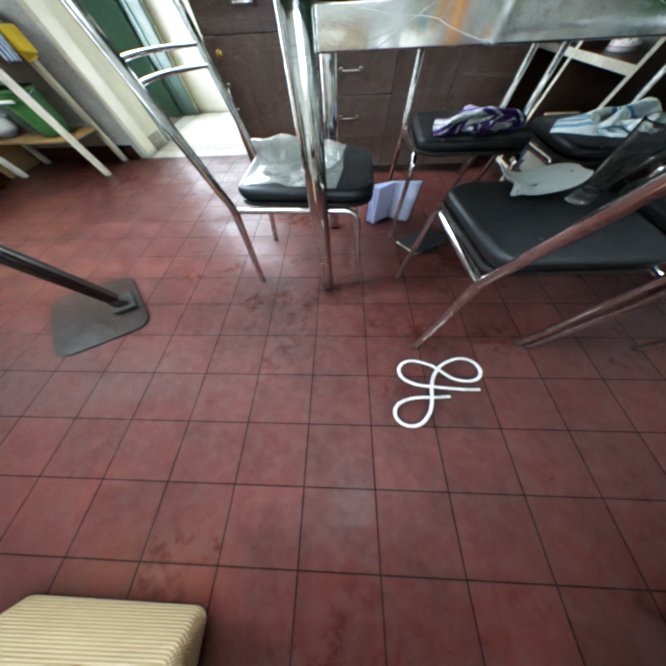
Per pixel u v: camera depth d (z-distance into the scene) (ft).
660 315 2.512
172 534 1.648
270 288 2.966
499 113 2.000
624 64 2.336
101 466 1.907
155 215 4.068
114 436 2.034
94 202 4.417
